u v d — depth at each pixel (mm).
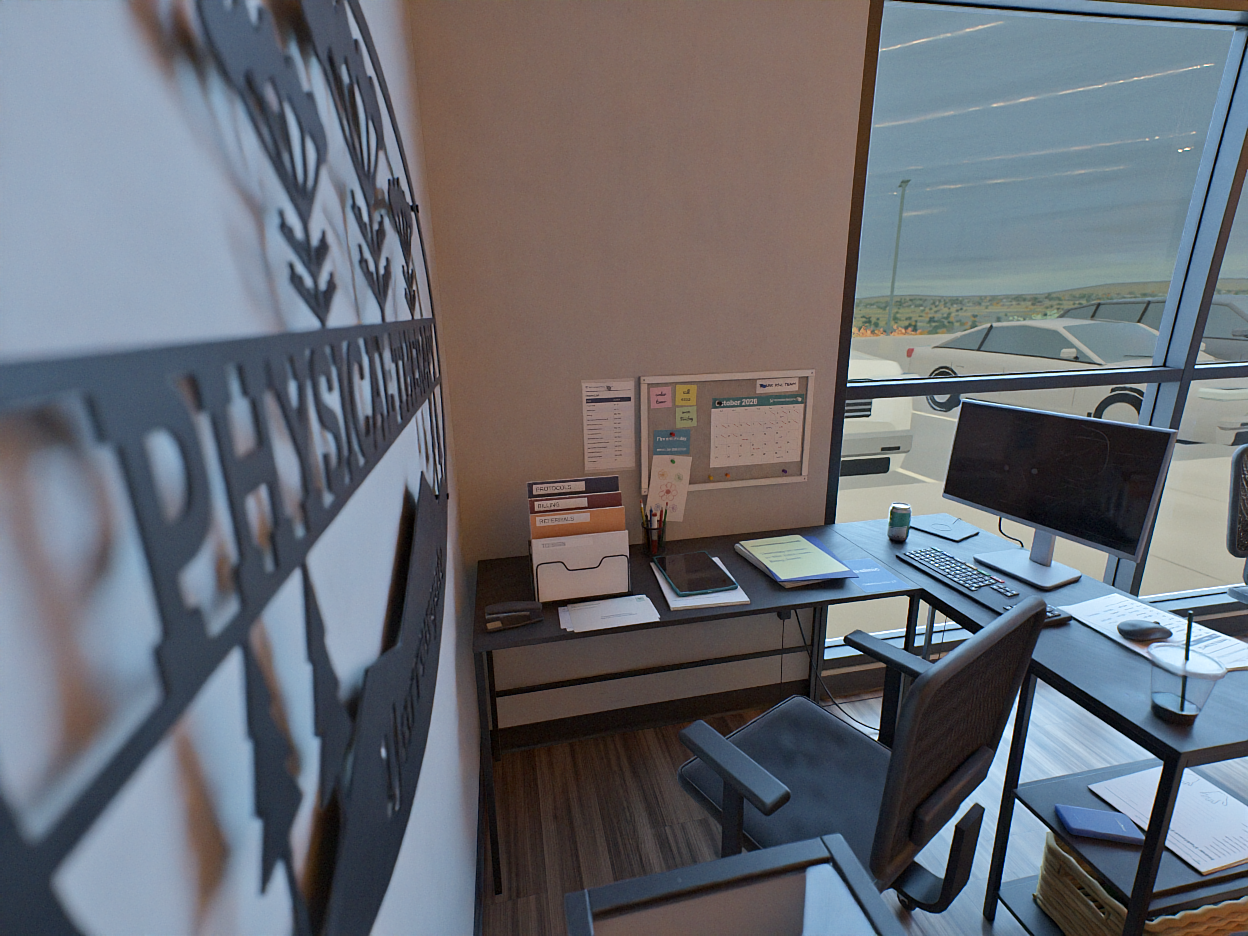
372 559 619
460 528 1750
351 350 493
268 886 274
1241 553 2231
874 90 1751
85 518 208
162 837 240
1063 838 1262
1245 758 2009
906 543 1908
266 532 356
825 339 1918
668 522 1964
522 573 1730
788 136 1726
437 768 975
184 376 278
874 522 2095
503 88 1535
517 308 1681
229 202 342
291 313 429
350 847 399
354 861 406
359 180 587
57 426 199
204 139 319
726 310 1819
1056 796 1362
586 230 1669
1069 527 1543
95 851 204
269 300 389
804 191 1778
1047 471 1591
